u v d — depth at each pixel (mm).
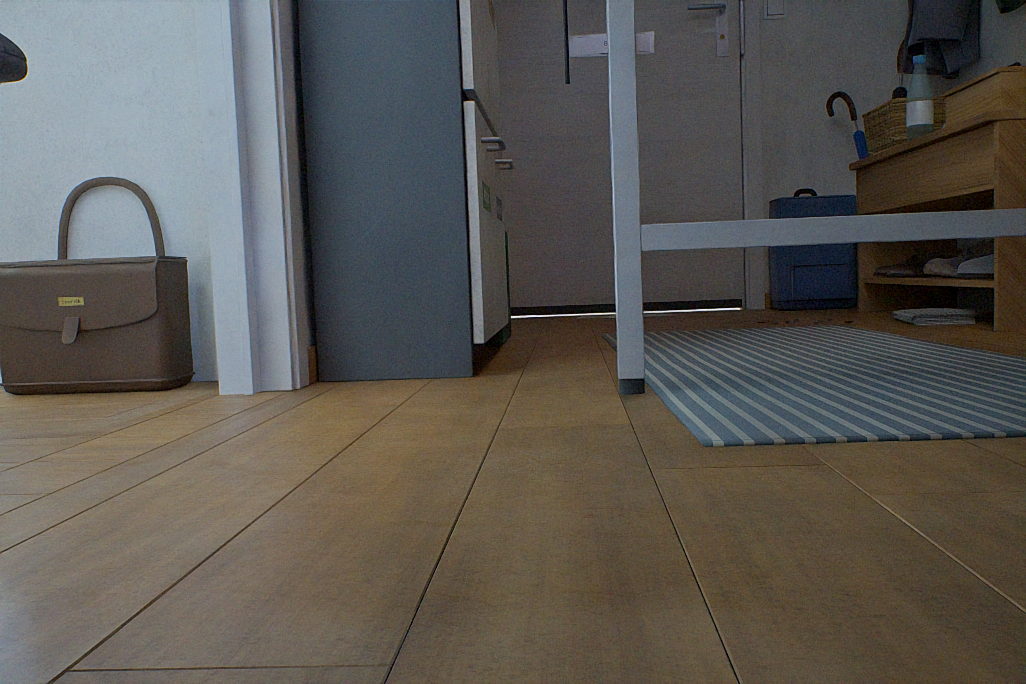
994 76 2009
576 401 1161
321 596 480
